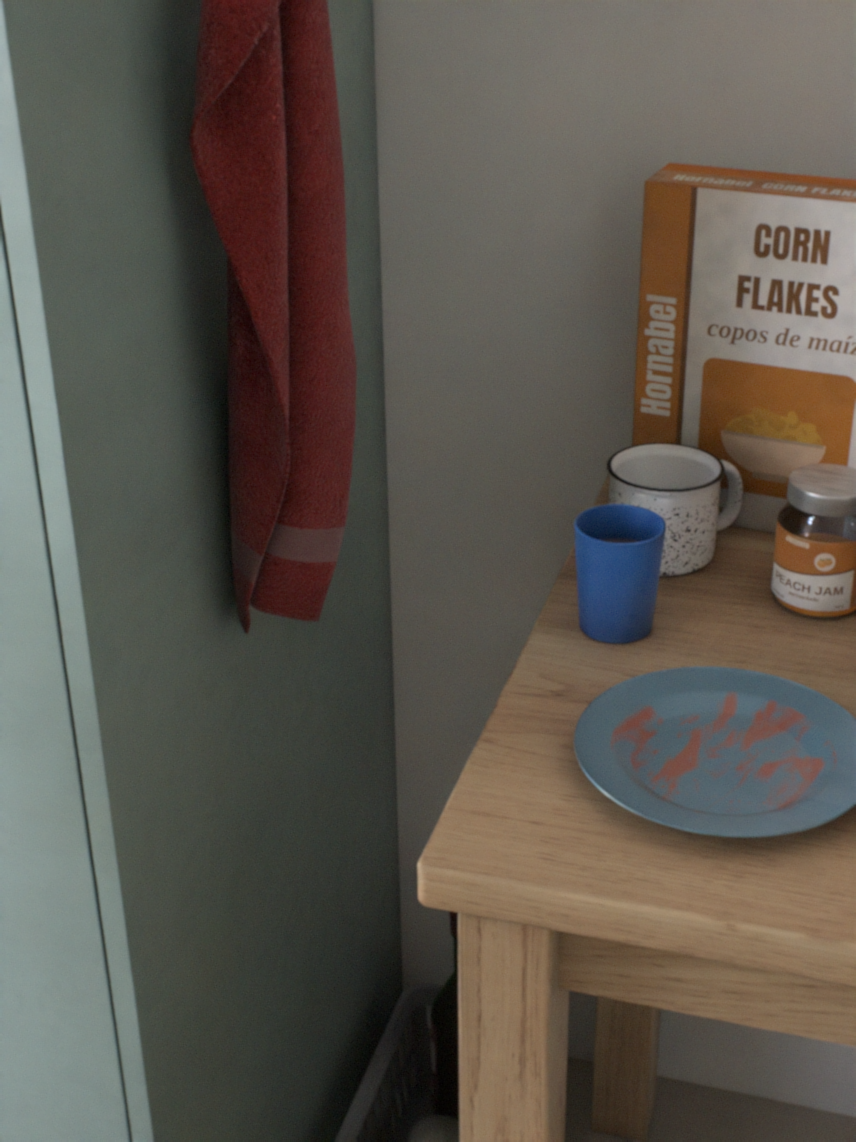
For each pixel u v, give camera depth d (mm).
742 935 906
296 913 1453
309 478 1139
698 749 1048
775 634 1186
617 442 1472
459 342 1472
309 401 1113
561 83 1339
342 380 1125
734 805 994
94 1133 1215
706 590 1247
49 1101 1213
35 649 1014
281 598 1181
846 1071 1726
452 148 1392
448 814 998
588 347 1438
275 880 1387
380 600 1583
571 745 1063
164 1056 1198
